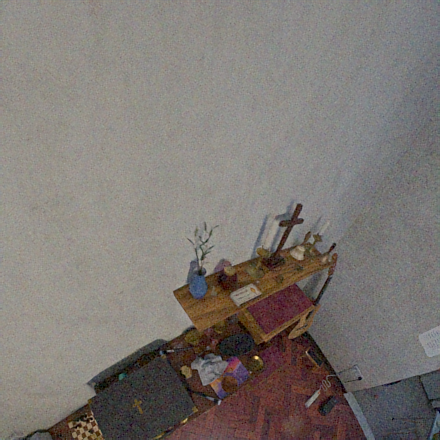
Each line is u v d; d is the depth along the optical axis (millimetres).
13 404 503
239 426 1650
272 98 145
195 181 300
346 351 1564
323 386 1847
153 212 328
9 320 282
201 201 362
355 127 214
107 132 130
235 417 1674
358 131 226
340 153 307
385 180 488
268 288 684
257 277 691
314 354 1792
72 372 657
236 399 1729
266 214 510
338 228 852
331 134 237
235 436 1618
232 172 311
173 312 779
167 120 151
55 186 158
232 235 539
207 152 240
